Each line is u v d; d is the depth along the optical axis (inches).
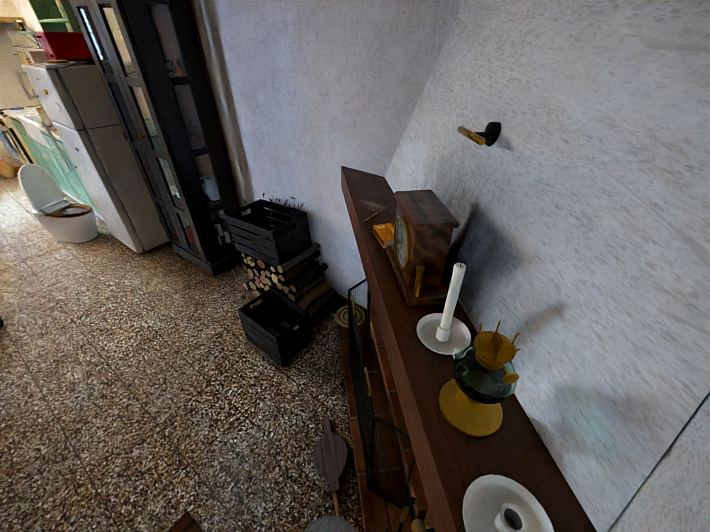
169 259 112.45
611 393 18.30
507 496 19.21
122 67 73.73
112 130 93.77
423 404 24.13
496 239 29.38
